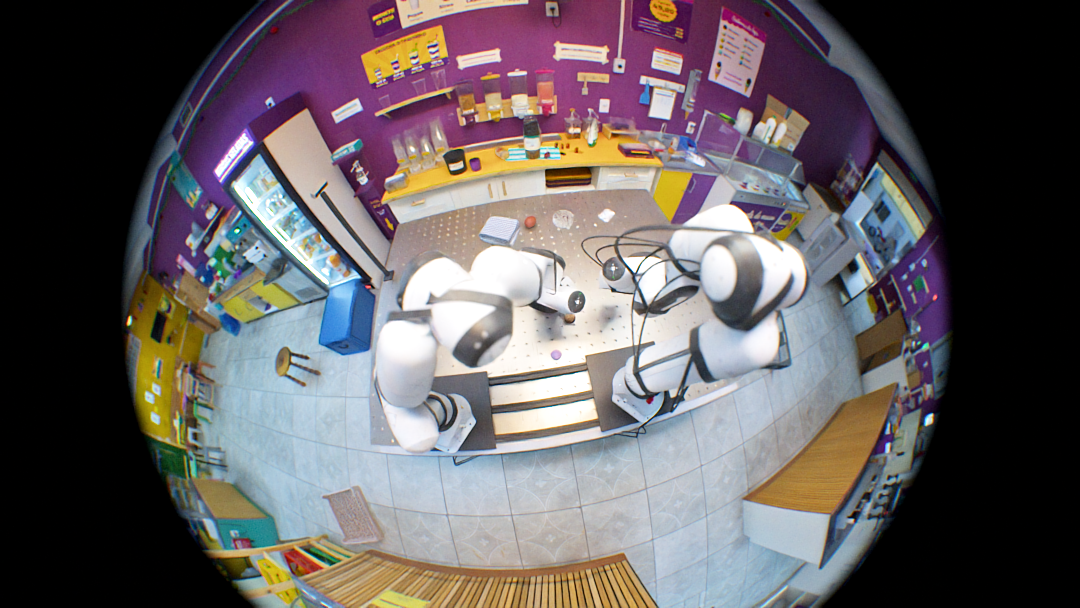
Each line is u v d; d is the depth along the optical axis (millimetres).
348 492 1154
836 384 1203
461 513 1175
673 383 426
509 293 394
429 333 333
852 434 523
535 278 454
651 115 1421
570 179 1577
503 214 1300
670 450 1316
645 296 589
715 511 1007
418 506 1177
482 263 382
